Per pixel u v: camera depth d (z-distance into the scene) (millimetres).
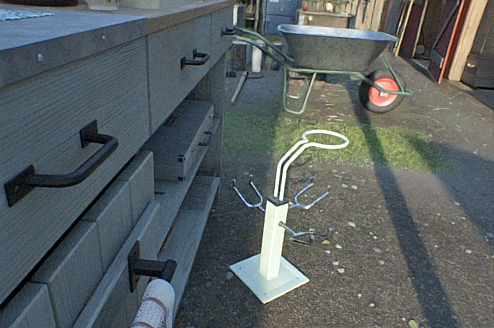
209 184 1520
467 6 4478
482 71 4391
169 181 1055
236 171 2048
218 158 1668
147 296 421
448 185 2083
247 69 4548
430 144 2649
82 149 355
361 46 2765
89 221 407
